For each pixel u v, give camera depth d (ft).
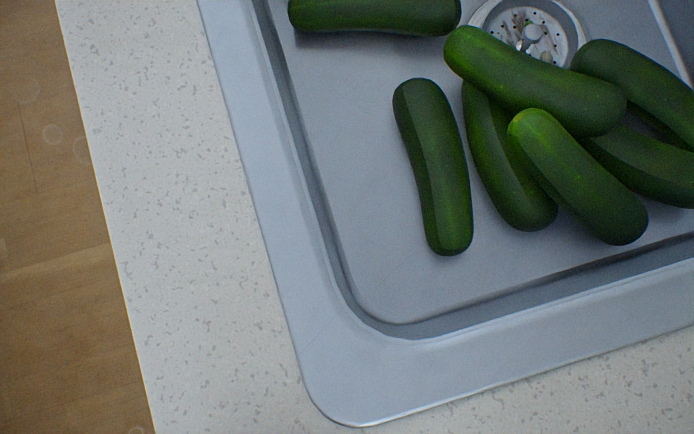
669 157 1.757
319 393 1.170
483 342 1.189
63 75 4.446
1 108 4.398
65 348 4.082
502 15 2.000
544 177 1.660
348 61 1.974
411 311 1.824
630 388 1.180
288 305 1.201
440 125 1.768
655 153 1.763
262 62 1.301
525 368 1.180
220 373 1.184
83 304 4.137
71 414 4.003
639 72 1.803
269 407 1.172
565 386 1.181
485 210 1.883
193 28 1.319
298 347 1.187
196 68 1.302
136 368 4.058
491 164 1.780
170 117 1.281
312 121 1.935
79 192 4.283
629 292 1.208
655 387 1.181
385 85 1.959
